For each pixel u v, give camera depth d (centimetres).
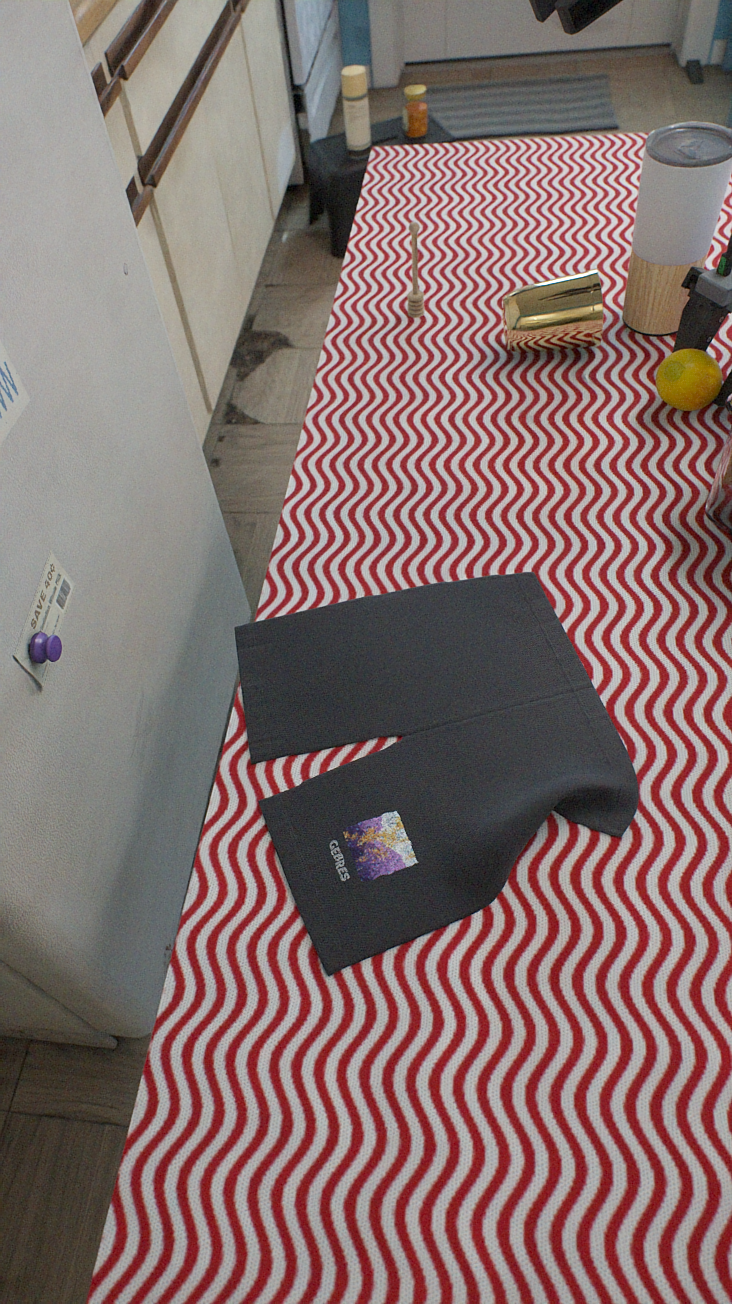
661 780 65.0
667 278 90.7
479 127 286.1
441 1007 57.1
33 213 77.6
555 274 106.1
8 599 76.0
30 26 75.8
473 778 66.5
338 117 303.8
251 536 185.6
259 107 216.3
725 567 76.3
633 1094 52.9
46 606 82.4
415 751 68.5
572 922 59.5
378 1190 51.4
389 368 98.6
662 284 91.4
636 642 72.6
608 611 74.9
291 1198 51.6
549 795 61.9
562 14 68.9
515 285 105.6
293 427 205.8
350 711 71.4
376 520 84.4
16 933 82.0
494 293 105.1
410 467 88.4
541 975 57.6
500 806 63.8
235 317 203.1
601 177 118.8
